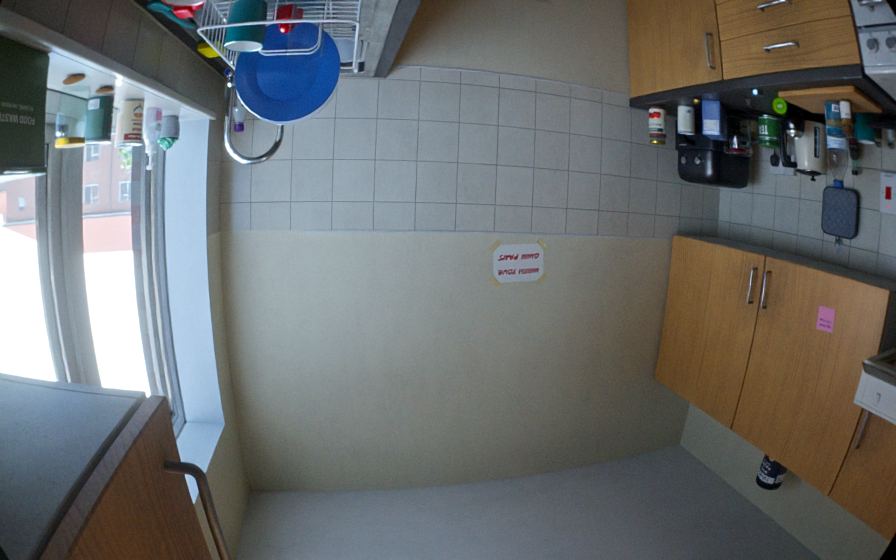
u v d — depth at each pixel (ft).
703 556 4.512
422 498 6.245
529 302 6.283
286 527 5.281
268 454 5.943
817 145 3.918
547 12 5.574
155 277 4.408
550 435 6.787
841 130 2.979
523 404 6.573
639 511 5.729
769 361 4.527
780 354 4.352
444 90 5.532
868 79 2.279
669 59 4.985
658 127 5.604
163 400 0.991
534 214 6.066
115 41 2.029
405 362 6.087
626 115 6.077
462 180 5.794
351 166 5.489
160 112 3.415
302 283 5.629
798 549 4.022
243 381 5.690
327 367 5.888
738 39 3.725
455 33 5.409
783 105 3.729
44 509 0.471
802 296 4.048
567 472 6.915
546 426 6.737
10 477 0.499
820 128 3.848
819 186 4.554
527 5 5.504
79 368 2.639
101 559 0.505
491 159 5.816
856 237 3.963
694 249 6.042
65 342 2.494
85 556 0.457
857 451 2.945
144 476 0.792
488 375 6.365
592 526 5.517
